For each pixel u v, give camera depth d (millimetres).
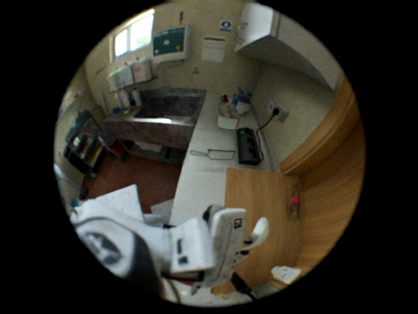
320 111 160
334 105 80
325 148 169
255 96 792
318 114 173
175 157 1232
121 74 502
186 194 362
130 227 60
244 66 627
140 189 1076
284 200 301
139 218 236
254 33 109
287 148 369
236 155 504
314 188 244
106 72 435
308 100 211
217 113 615
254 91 813
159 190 1128
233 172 366
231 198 305
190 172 421
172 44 397
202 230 77
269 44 110
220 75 751
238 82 785
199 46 499
